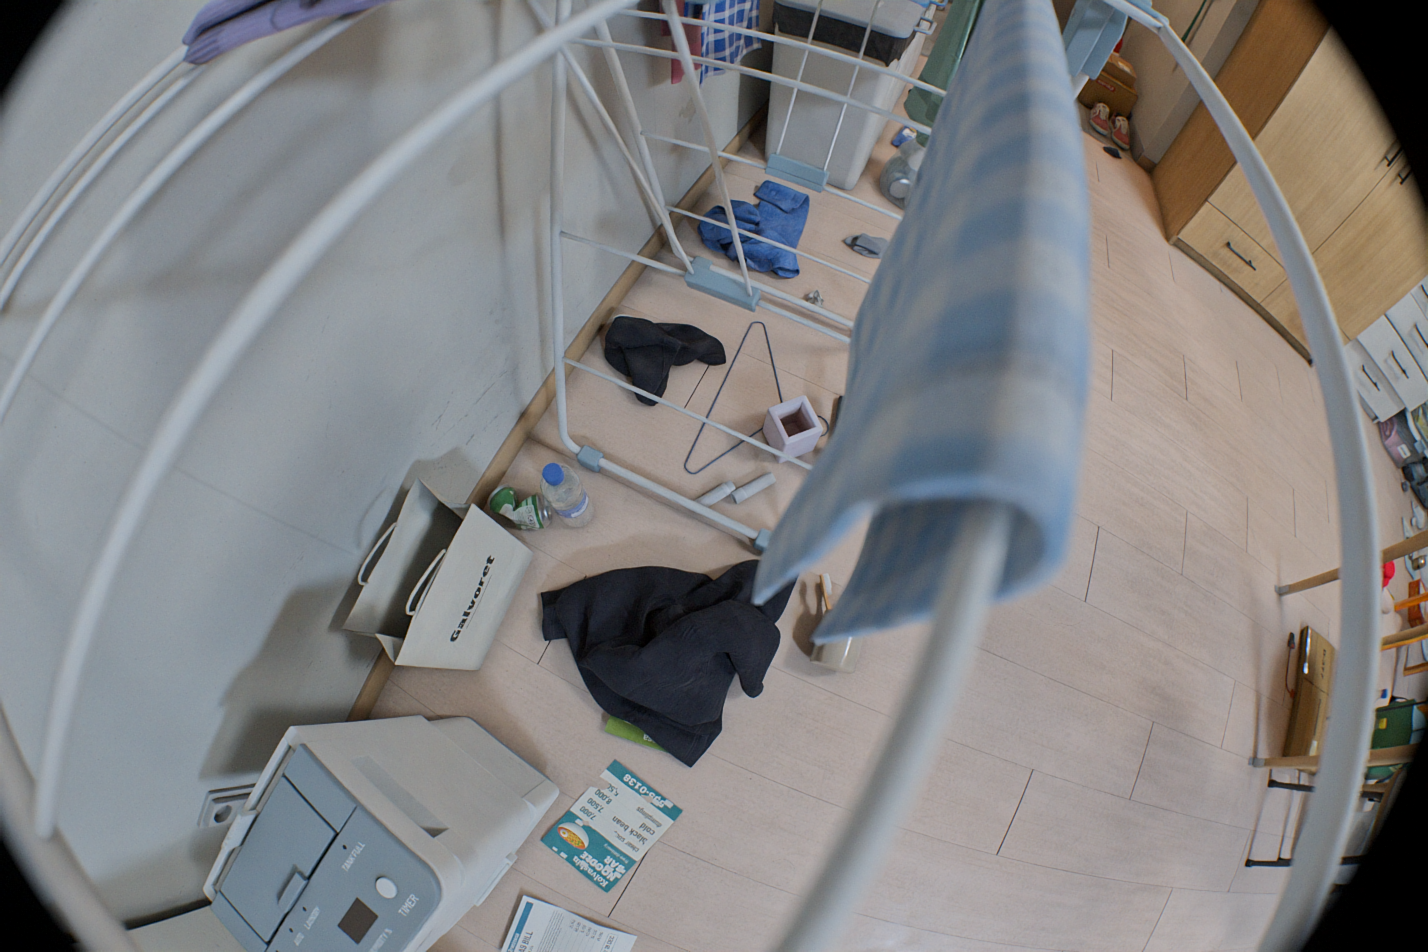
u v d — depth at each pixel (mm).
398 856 344
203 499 391
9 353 153
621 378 1088
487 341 780
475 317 724
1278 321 1228
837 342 1127
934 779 798
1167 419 1078
